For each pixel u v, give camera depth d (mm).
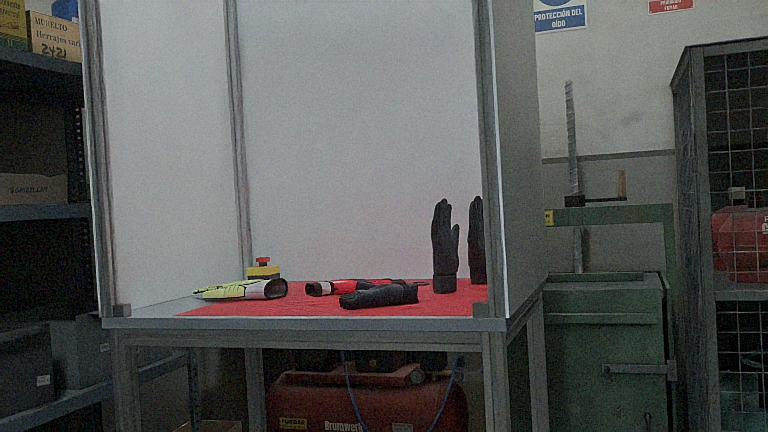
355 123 1930
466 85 1820
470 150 1823
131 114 1629
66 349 1847
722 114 2342
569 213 2260
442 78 1841
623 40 2437
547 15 2518
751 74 2236
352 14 1920
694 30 2361
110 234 1511
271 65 2011
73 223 2389
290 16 1984
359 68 1919
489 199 1214
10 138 2163
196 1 1900
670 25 2385
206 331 1427
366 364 2476
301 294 1693
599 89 2471
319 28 1955
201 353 3063
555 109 2524
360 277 1944
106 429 2494
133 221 1618
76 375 1840
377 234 1921
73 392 1819
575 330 2048
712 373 1719
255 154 2041
